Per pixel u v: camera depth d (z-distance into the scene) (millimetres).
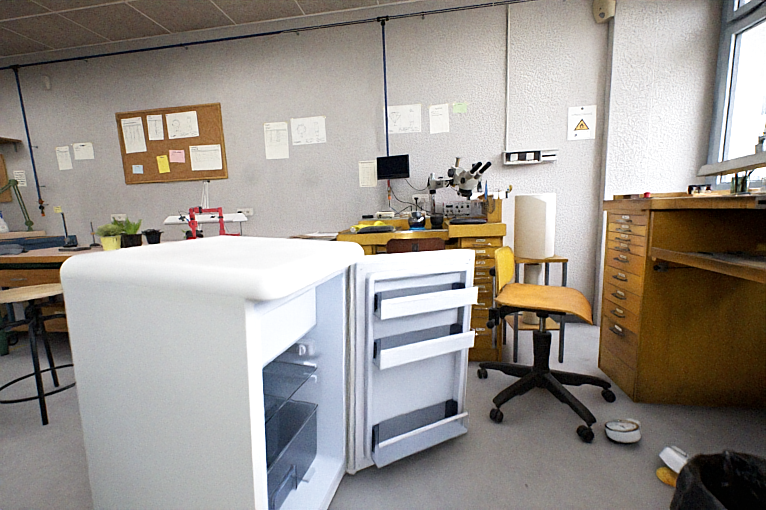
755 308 1487
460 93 2585
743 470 831
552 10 2409
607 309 1864
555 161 2558
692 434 1399
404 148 2711
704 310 1519
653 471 1221
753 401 1547
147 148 3039
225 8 2524
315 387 1208
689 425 1454
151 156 3045
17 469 1363
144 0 2390
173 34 2851
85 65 3019
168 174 3047
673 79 2362
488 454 1336
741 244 1436
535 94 2508
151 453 757
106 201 3200
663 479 1167
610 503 1100
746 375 1534
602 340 1925
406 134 2692
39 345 2711
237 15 2620
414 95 2638
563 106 2492
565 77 2461
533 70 2486
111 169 3140
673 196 1781
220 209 2138
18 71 3074
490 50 2508
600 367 1958
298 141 2831
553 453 1327
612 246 1800
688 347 1553
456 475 1240
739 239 1434
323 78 2722
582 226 2599
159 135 3000
